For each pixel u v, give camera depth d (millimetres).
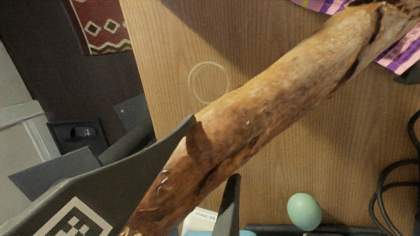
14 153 1281
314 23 323
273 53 343
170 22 341
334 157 400
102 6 1171
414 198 414
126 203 77
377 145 384
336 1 289
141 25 347
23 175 712
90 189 70
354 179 412
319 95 159
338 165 405
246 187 444
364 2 178
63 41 1266
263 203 455
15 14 1241
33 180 717
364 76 344
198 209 436
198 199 139
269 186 437
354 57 159
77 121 1417
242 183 441
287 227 450
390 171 391
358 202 430
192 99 384
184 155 132
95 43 1241
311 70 151
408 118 362
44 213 59
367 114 365
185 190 132
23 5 1219
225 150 135
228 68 358
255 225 462
